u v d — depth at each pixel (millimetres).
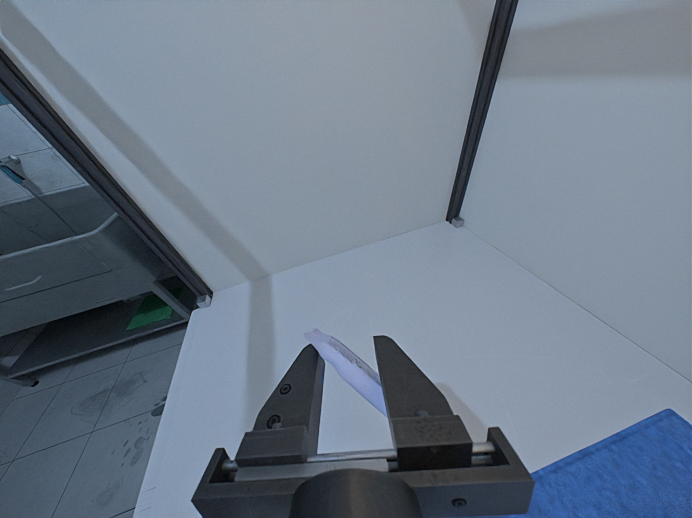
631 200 362
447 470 91
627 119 340
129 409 1235
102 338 1437
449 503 91
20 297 1025
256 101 432
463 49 475
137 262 1115
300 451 101
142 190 473
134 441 1112
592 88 366
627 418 339
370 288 614
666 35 288
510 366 417
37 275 986
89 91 363
